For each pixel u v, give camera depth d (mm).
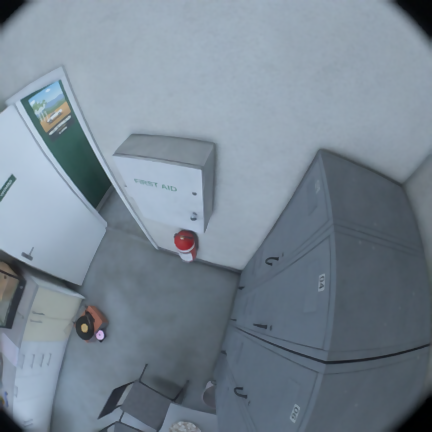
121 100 563
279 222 878
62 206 1451
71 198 1561
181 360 1505
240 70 396
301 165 614
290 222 695
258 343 609
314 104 407
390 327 211
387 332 207
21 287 921
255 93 446
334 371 190
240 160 694
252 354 603
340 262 305
